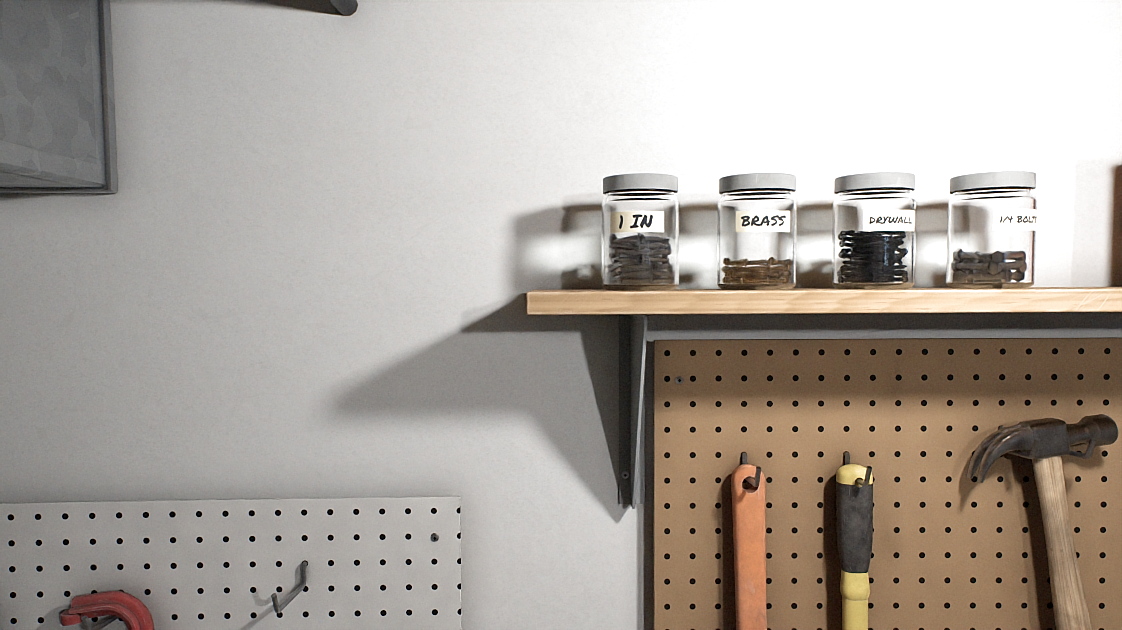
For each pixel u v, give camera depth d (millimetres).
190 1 767
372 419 790
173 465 789
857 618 748
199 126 773
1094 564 785
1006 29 781
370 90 774
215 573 771
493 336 788
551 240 784
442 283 784
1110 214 792
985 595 784
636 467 746
